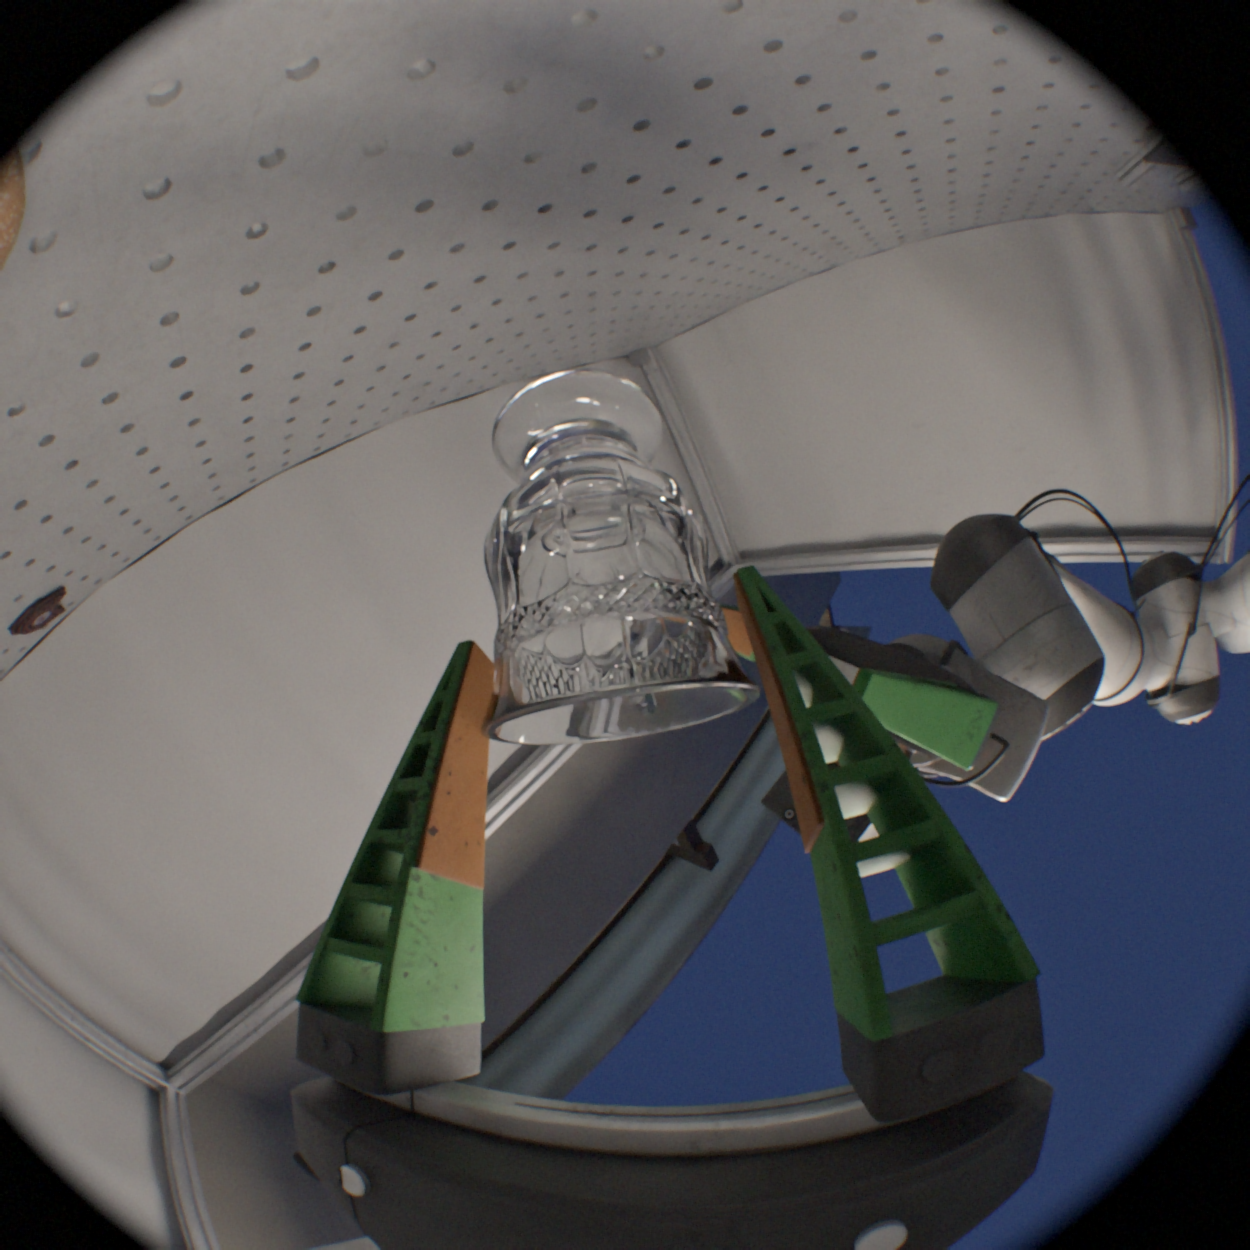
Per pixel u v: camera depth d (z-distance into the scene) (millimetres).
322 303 213
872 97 99
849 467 836
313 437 459
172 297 112
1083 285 265
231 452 338
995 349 474
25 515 130
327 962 58
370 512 603
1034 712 164
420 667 660
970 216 301
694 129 154
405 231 183
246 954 438
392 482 618
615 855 1133
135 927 323
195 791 429
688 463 1063
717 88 111
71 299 60
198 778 432
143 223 58
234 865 455
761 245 412
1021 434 527
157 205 55
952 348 531
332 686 573
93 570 290
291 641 532
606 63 85
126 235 56
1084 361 351
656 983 1188
